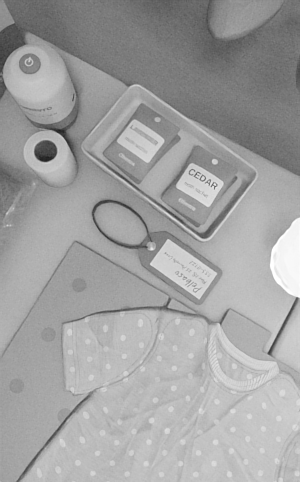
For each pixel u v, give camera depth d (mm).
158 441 497
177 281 531
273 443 498
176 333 516
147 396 501
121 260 538
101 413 501
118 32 821
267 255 541
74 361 508
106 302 524
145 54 843
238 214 549
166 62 830
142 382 506
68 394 507
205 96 871
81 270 529
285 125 814
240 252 542
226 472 493
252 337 519
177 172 552
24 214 546
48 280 534
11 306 529
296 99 723
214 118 937
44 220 545
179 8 667
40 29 982
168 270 533
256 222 547
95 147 554
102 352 508
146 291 526
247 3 334
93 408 503
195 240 543
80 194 550
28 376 510
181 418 501
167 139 530
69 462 492
